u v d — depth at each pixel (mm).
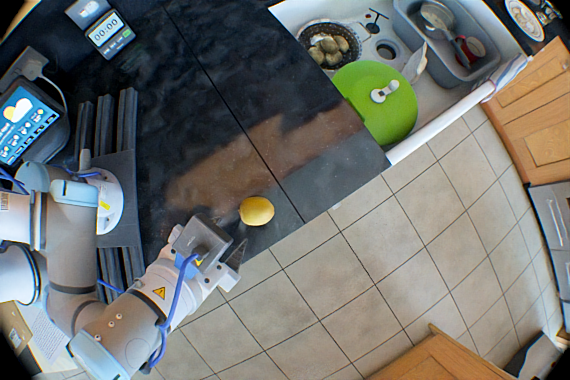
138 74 545
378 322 1352
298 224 509
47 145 476
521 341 1305
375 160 522
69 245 220
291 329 1350
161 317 234
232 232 508
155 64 547
